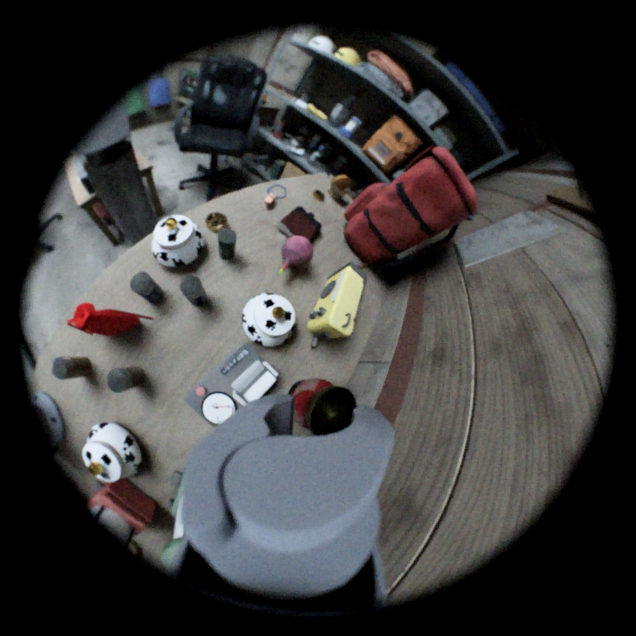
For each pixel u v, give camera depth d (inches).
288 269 13.27
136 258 6.31
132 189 10.53
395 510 3.84
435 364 9.01
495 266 8.51
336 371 13.92
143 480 3.35
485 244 10.46
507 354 5.02
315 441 2.08
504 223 8.85
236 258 10.83
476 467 3.04
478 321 7.90
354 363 15.33
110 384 3.38
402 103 12.61
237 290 10.53
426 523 2.46
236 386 8.21
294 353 12.08
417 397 8.42
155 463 4.46
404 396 9.16
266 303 9.15
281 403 3.71
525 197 6.47
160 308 7.24
